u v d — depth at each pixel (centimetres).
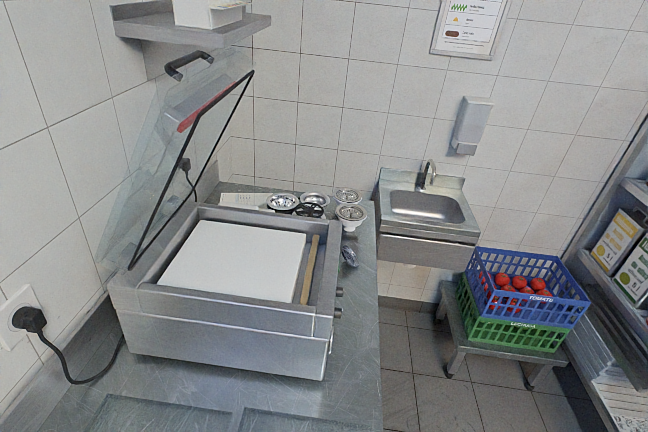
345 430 74.4
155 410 74.4
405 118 157.8
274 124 165.6
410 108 155.3
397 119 158.4
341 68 149.4
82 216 78.0
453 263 151.2
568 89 144.8
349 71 149.7
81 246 78.9
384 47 143.4
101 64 77.7
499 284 176.2
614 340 160.0
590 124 151.2
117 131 86.0
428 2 133.7
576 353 175.0
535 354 167.3
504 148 160.5
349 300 104.3
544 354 167.7
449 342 205.1
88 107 75.5
